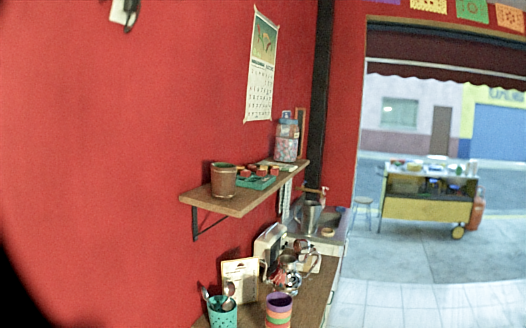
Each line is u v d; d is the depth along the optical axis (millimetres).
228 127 1015
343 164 2368
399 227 3824
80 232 403
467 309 1763
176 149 727
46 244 315
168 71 667
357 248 3179
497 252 2712
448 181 3620
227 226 1049
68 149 389
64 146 380
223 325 746
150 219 622
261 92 1285
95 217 448
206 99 857
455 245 3098
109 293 450
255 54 1179
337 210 2179
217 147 948
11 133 266
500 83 3027
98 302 410
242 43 1055
